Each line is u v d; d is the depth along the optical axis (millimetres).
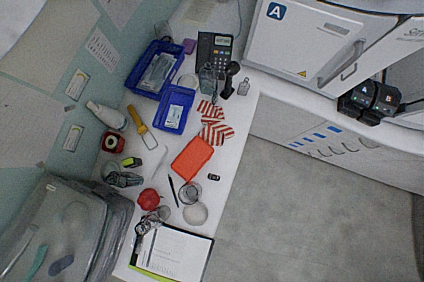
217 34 642
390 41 372
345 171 1531
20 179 373
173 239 588
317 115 729
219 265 1368
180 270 564
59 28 346
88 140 579
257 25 479
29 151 369
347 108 661
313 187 1503
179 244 585
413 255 1380
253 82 732
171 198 639
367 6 329
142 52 721
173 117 688
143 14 606
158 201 597
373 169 1137
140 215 624
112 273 573
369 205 1461
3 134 320
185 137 684
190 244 585
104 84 568
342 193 1488
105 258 429
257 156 1559
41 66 338
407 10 326
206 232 615
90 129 573
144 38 688
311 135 1015
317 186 1505
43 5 83
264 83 732
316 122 833
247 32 790
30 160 378
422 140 688
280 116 935
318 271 1344
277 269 1356
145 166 661
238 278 1342
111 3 446
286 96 721
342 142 922
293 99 719
